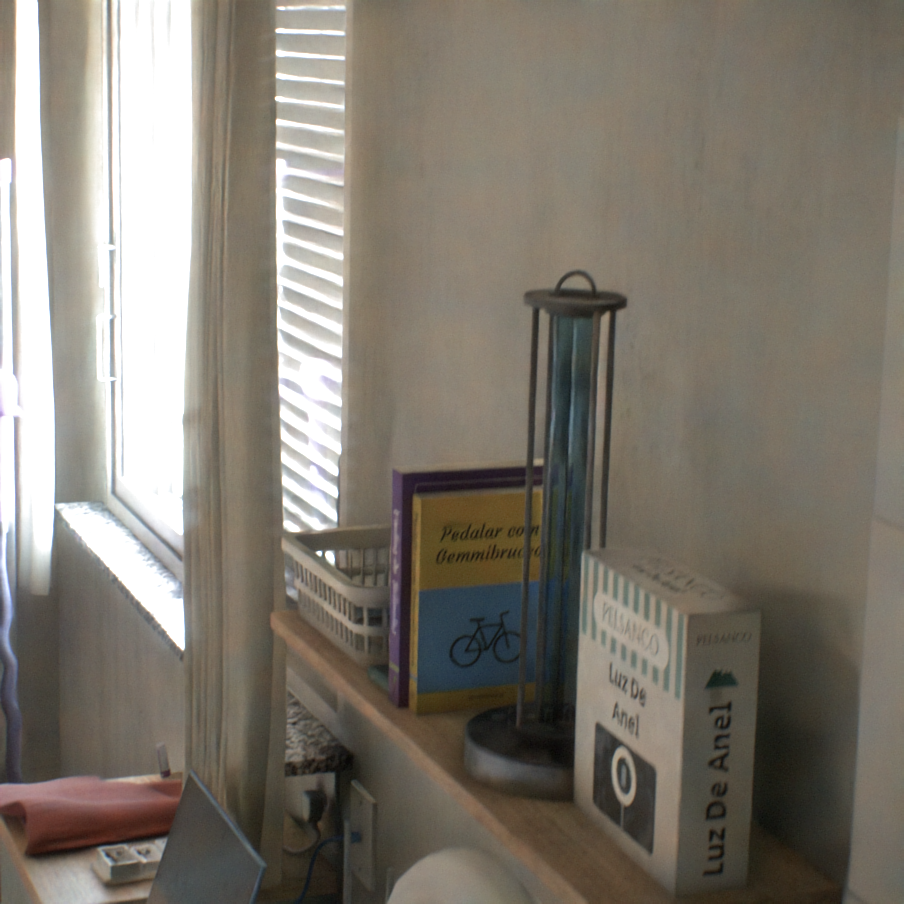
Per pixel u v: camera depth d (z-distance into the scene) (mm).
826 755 1631
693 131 1781
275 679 2557
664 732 1590
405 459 2487
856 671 1585
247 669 2573
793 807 1682
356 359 2636
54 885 2715
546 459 1827
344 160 2646
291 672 2978
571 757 1785
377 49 2505
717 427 1768
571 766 1770
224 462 2563
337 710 2788
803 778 1666
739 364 1728
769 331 1680
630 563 1687
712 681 1560
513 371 2170
